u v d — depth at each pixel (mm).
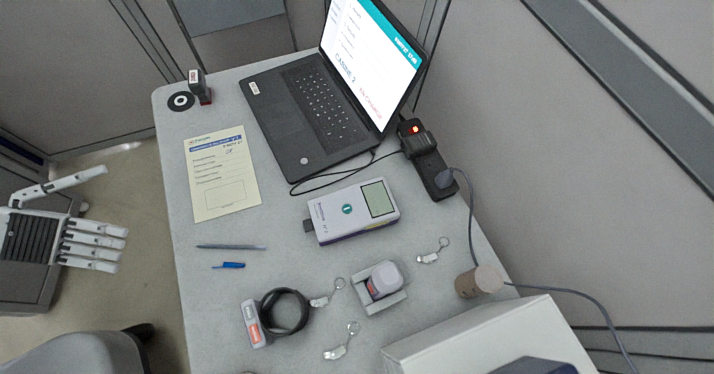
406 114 742
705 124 288
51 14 963
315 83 757
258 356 519
